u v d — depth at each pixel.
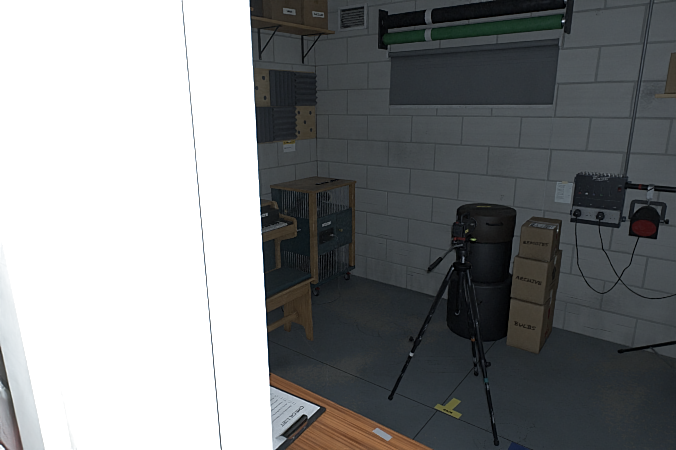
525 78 3.288
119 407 0.264
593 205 3.136
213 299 0.323
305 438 1.125
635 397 2.710
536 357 3.142
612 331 3.312
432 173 3.903
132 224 0.254
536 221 3.195
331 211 4.202
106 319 0.250
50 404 0.241
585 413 2.576
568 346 3.278
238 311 0.344
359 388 2.820
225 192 0.317
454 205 3.843
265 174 4.096
